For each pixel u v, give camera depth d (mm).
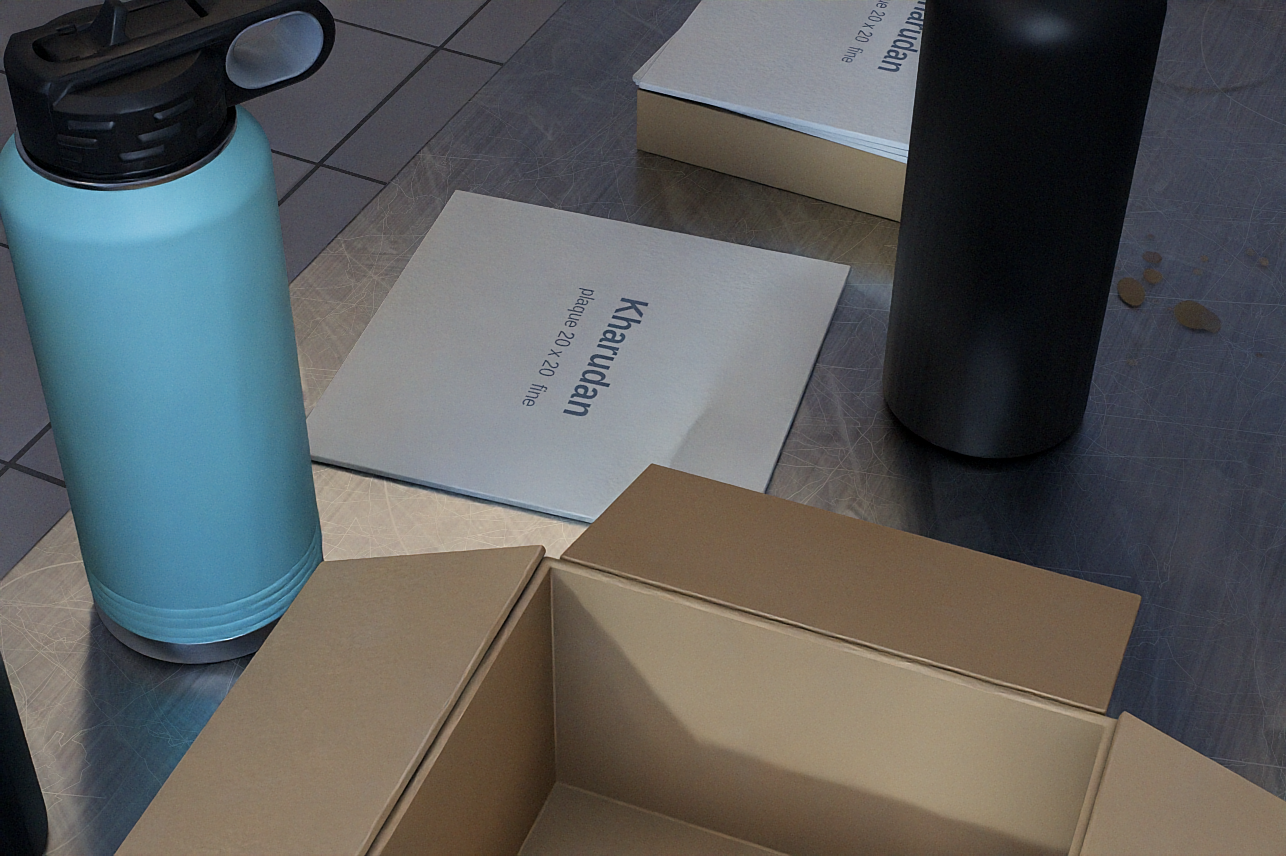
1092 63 759
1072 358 863
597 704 713
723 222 1017
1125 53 763
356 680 655
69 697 787
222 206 673
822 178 1023
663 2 1171
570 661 704
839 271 983
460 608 665
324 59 699
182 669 798
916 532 859
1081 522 865
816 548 710
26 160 668
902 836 698
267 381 730
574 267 983
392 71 2705
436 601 674
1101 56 758
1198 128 1084
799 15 1072
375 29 2783
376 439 892
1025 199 799
